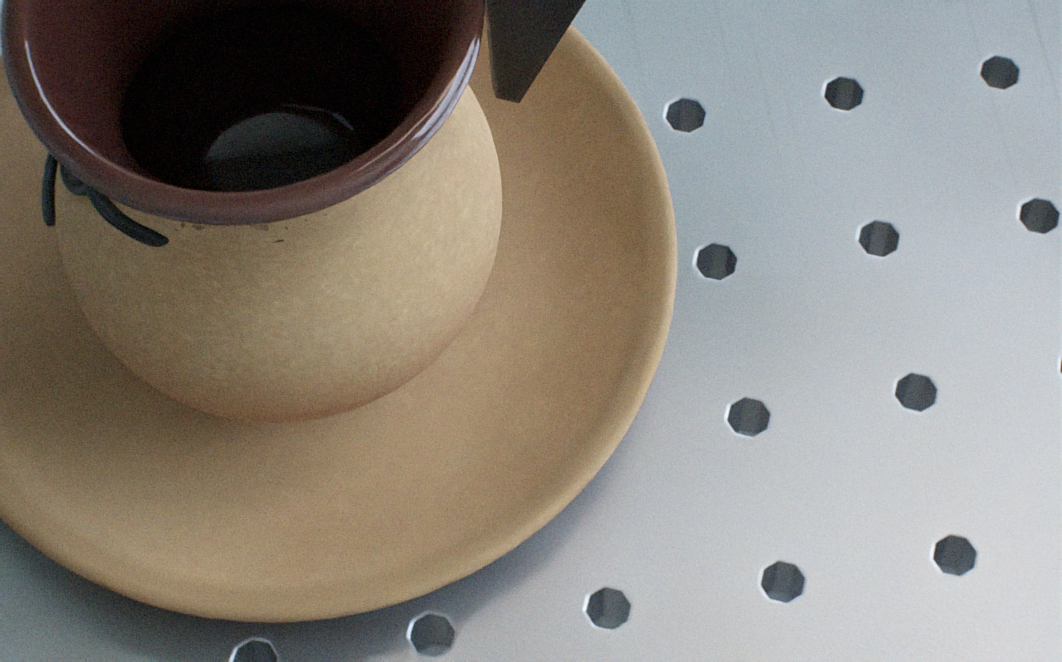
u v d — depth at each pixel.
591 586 0.366
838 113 0.400
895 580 0.366
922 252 0.390
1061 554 0.368
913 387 0.385
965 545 0.371
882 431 0.376
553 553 0.368
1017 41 0.406
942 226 0.391
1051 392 0.379
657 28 0.407
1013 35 0.407
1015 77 0.406
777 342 0.383
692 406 0.378
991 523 0.370
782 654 0.362
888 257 0.389
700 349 0.383
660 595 0.366
